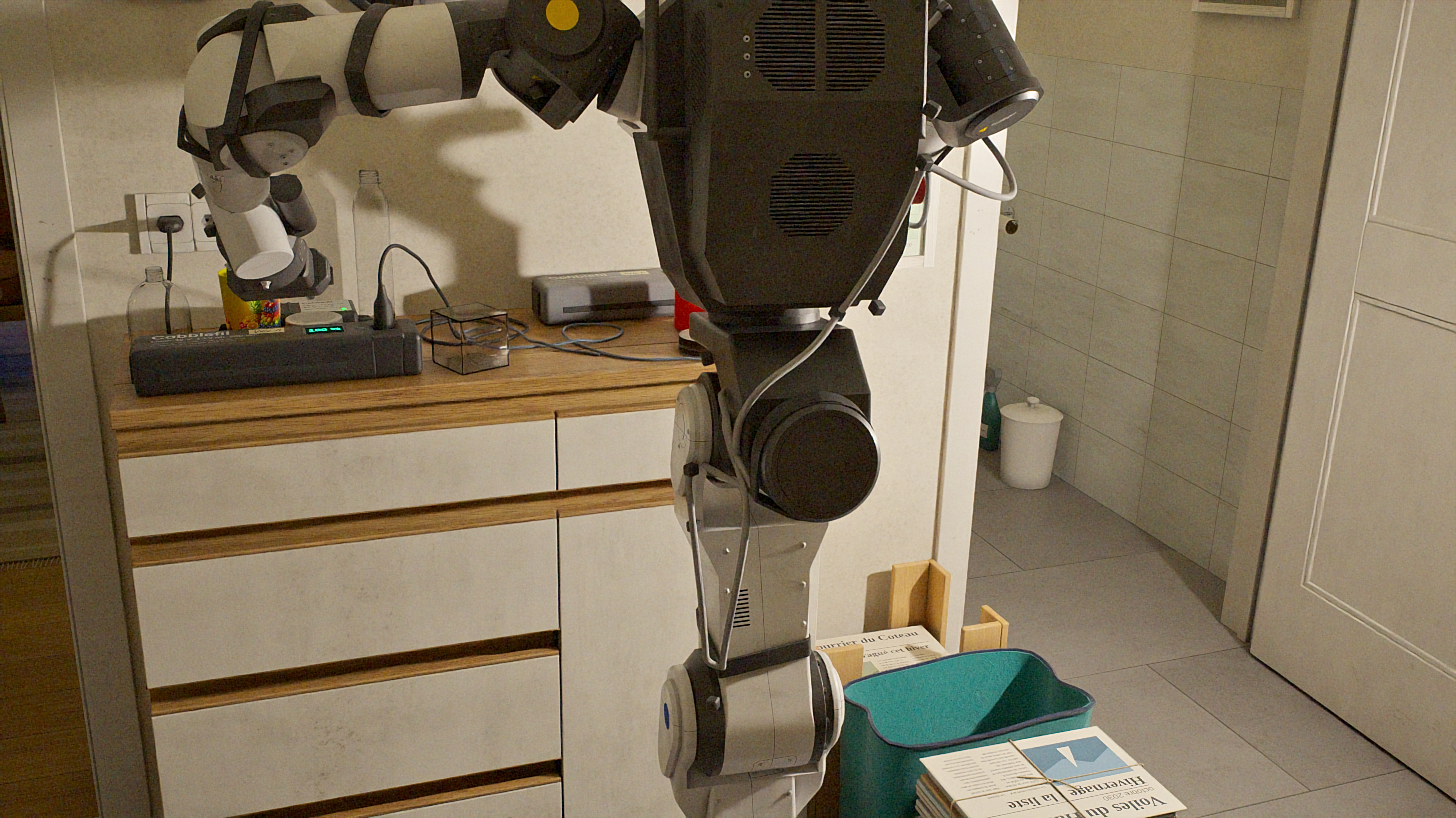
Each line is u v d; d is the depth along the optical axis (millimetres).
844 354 1315
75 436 2004
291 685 1876
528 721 2007
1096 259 3749
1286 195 3055
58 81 1863
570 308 2083
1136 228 3571
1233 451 3295
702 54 1200
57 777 2458
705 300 1321
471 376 1832
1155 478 3590
